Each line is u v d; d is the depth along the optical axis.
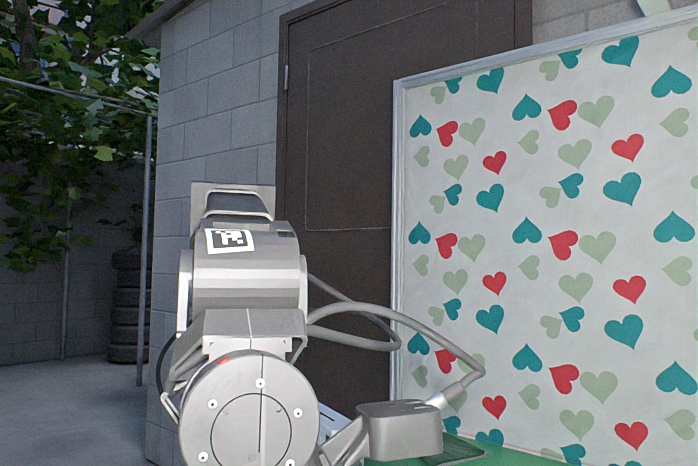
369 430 0.311
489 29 1.580
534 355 0.914
